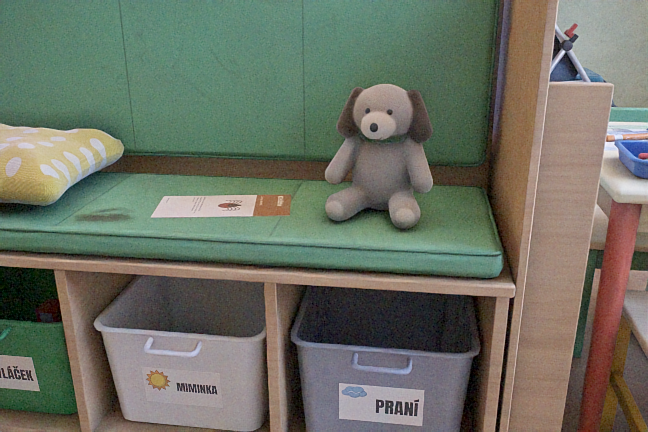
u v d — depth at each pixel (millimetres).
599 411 1037
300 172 1185
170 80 1112
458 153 1083
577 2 2774
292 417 1066
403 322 1233
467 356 905
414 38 1028
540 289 858
